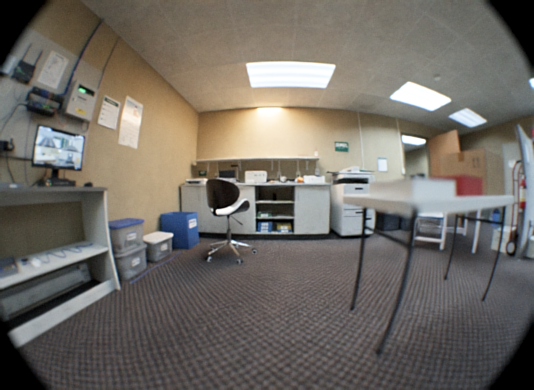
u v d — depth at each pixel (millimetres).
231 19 1099
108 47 802
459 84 1188
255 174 2805
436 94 1711
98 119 999
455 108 1818
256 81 2279
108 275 907
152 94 1730
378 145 3052
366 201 660
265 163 3186
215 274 1442
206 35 1274
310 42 1429
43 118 420
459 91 1330
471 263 884
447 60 929
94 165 1043
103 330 476
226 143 3216
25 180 350
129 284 1026
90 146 970
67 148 625
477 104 1313
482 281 561
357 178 2584
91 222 904
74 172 825
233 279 1369
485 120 1556
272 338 705
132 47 1112
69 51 405
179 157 2625
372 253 1797
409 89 1883
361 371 411
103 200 888
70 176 786
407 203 400
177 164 2574
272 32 1310
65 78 496
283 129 3152
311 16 1048
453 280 797
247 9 987
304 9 969
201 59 1667
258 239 2662
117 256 1025
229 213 1773
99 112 996
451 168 644
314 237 2634
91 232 907
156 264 1500
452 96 1546
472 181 381
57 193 651
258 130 3177
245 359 557
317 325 783
